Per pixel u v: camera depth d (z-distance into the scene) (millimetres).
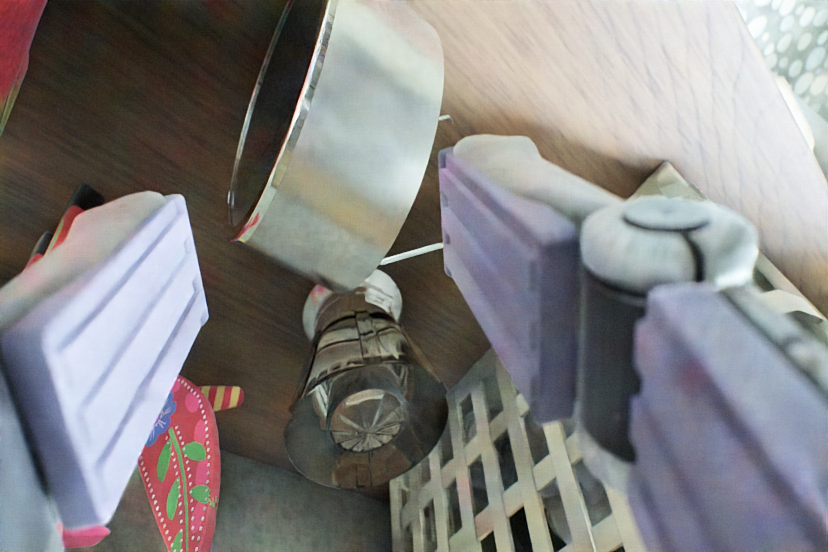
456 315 296
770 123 251
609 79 224
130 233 57
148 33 184
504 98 221
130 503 287
